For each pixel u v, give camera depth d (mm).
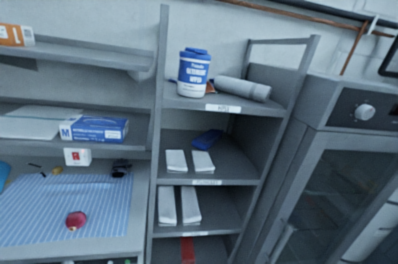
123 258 763
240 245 1021
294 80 645
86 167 1087
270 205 785
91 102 1042
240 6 945
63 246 675
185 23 941
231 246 1132
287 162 702
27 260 631
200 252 1143
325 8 959
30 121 812
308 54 594
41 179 952
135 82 1030
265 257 834
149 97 1079
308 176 668
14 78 932
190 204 1025
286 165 706
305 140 626
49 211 794
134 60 714
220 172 822
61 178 978
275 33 1029
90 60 596
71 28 877
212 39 993
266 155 778
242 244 1000
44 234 703
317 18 984
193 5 912
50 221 754
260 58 1078
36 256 635
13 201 813
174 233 885
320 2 994
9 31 555
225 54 1038
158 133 636
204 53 567
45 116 879
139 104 1087
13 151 1081
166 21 493
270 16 987
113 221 794
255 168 893
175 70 1035
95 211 826
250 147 984
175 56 1002
